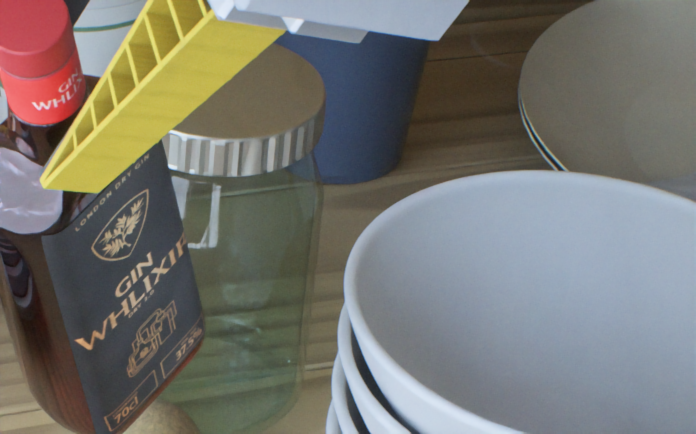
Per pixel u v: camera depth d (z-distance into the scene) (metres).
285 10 0.431
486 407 0.680
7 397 0.782
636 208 0.693
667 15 0.997
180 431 0.700
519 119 0.961
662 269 0.691
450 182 0.688
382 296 0.666
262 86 0.712
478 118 0.960
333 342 0.818
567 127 0.910
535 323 0.699
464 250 0.694
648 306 0.692
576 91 0.939
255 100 0.704
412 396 0.603
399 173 0.921
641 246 0.694
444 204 0.688
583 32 0.975
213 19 0.462
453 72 0.993
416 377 0.666
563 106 0.924
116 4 0.820
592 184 0.695
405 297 0.677
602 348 0.695
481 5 1.034
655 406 0.677
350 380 0.635
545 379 0.693
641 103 0.953
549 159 0.885
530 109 0.911
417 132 0.948
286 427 0.775
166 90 0.486
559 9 1.049
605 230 0.697
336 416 0.682
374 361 0.616
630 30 0.985
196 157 0.690
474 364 0.689
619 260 0.697
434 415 0.600
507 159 0.933
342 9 0.438
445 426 0.600
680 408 0.671
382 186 0.910
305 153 0.706
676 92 0.963
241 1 0.425
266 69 0.722
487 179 0.692
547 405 0.684
